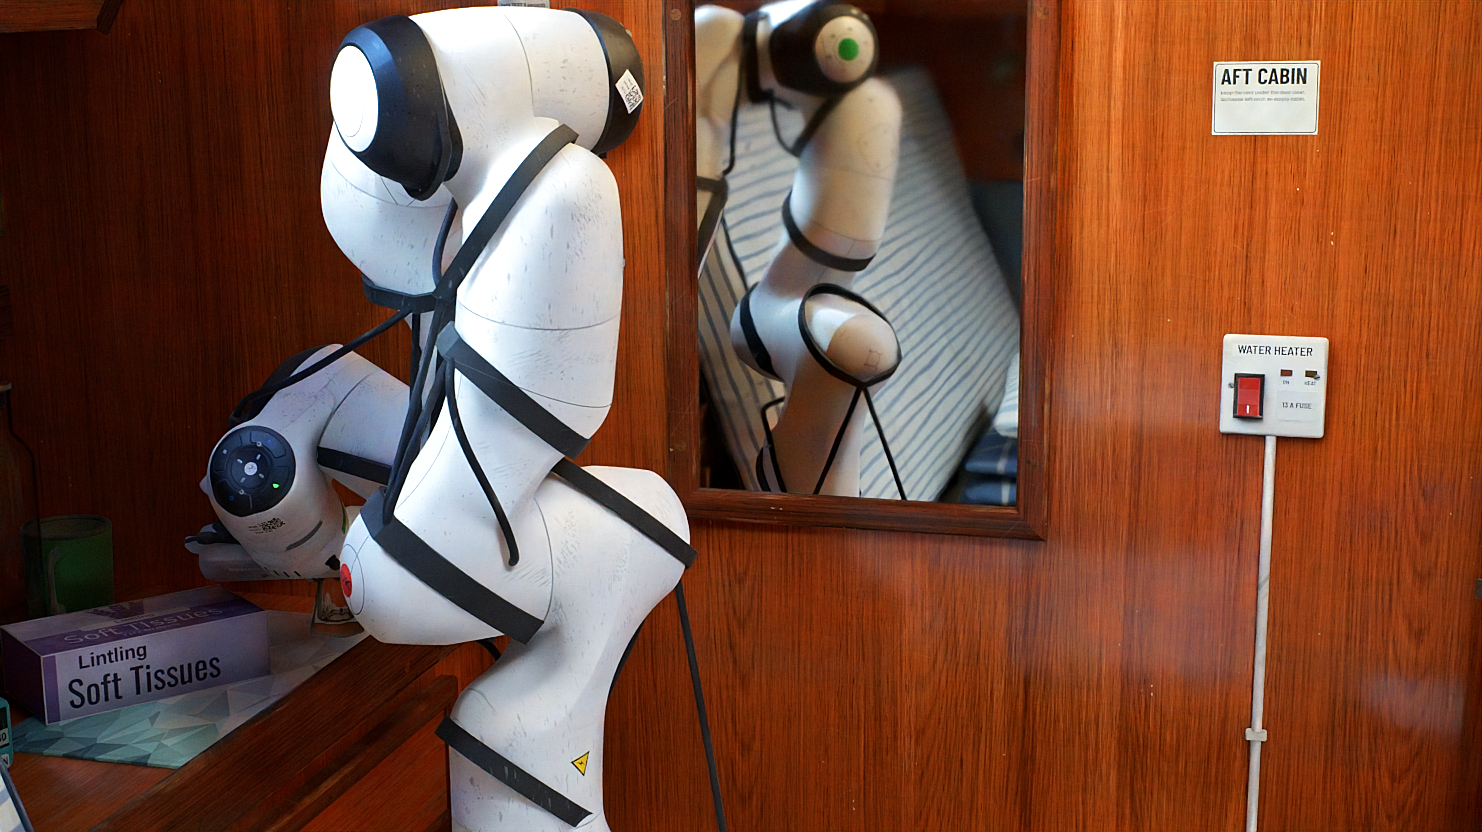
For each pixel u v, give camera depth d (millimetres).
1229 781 1803
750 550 1880
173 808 1439
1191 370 1737
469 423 1345
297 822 1621
